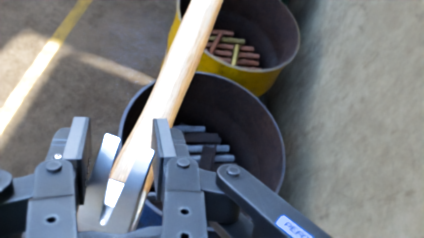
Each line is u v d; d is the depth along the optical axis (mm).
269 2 1244
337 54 1069
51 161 108
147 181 179
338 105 941
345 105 902
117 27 1641
